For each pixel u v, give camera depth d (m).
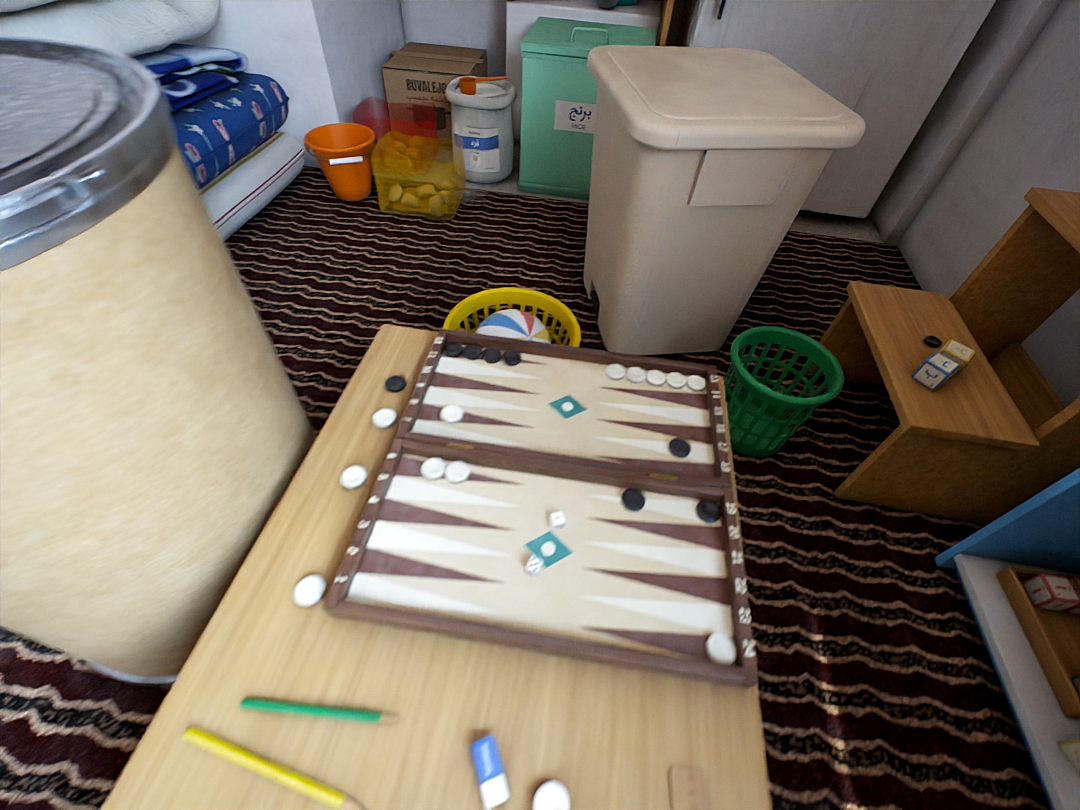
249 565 0.505
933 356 0.802
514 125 1.883
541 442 0.615
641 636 0.471
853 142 0.797
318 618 0.475
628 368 0.699
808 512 0.920
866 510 0.929
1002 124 1.221
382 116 1.871
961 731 0.700
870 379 1.146
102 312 0.356
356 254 1.389
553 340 1.195
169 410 0.431
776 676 0.735
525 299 1.085
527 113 1.490
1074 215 0.762
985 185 1.243
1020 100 1.178
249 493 0.558
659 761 0.415
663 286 1.012
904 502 0.917
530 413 0.645
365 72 1.697
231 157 1.316
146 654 0.606
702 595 0.500
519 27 1.650
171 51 1.220
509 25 1.651
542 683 0.449
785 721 0.697
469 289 1.310
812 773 0.660
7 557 0.408
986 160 1.254
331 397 1.043
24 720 0.654
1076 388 0.936
